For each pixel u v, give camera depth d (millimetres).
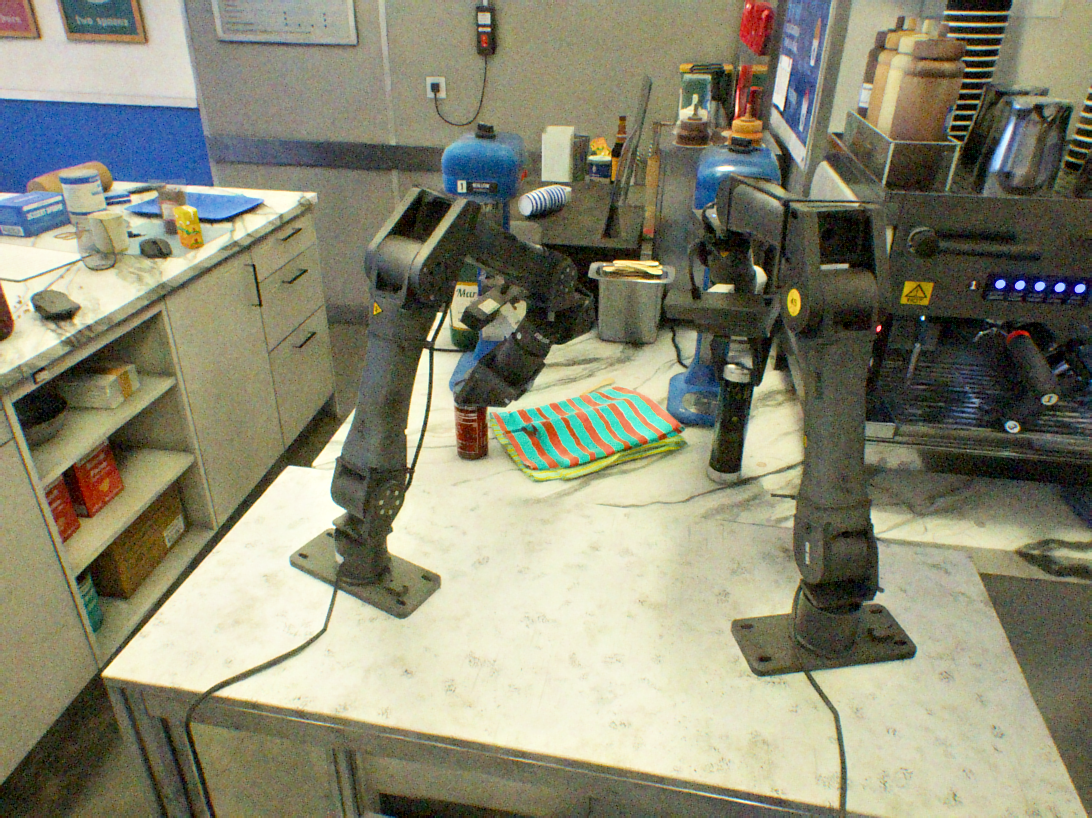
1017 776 723
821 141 1407
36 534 1626
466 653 842
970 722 774
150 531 2118
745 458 1253
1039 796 706
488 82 3388
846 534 846
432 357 883
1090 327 1055
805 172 1447
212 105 3619
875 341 1130
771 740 751
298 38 3406
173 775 891
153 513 2127
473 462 1231
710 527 1043
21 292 1852
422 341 868
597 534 1026
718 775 717
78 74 3646
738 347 1612
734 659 840
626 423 1297
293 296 2684
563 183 2225
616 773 729
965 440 1057
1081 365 1145
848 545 797
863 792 705
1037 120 933
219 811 1682
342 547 899
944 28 957
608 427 1281
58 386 1884
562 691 799
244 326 2378
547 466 1201
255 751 1811
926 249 952
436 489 1111
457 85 3414
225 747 1820
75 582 1751
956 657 848
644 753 736
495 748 746
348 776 1433
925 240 948
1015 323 1055
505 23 3268
